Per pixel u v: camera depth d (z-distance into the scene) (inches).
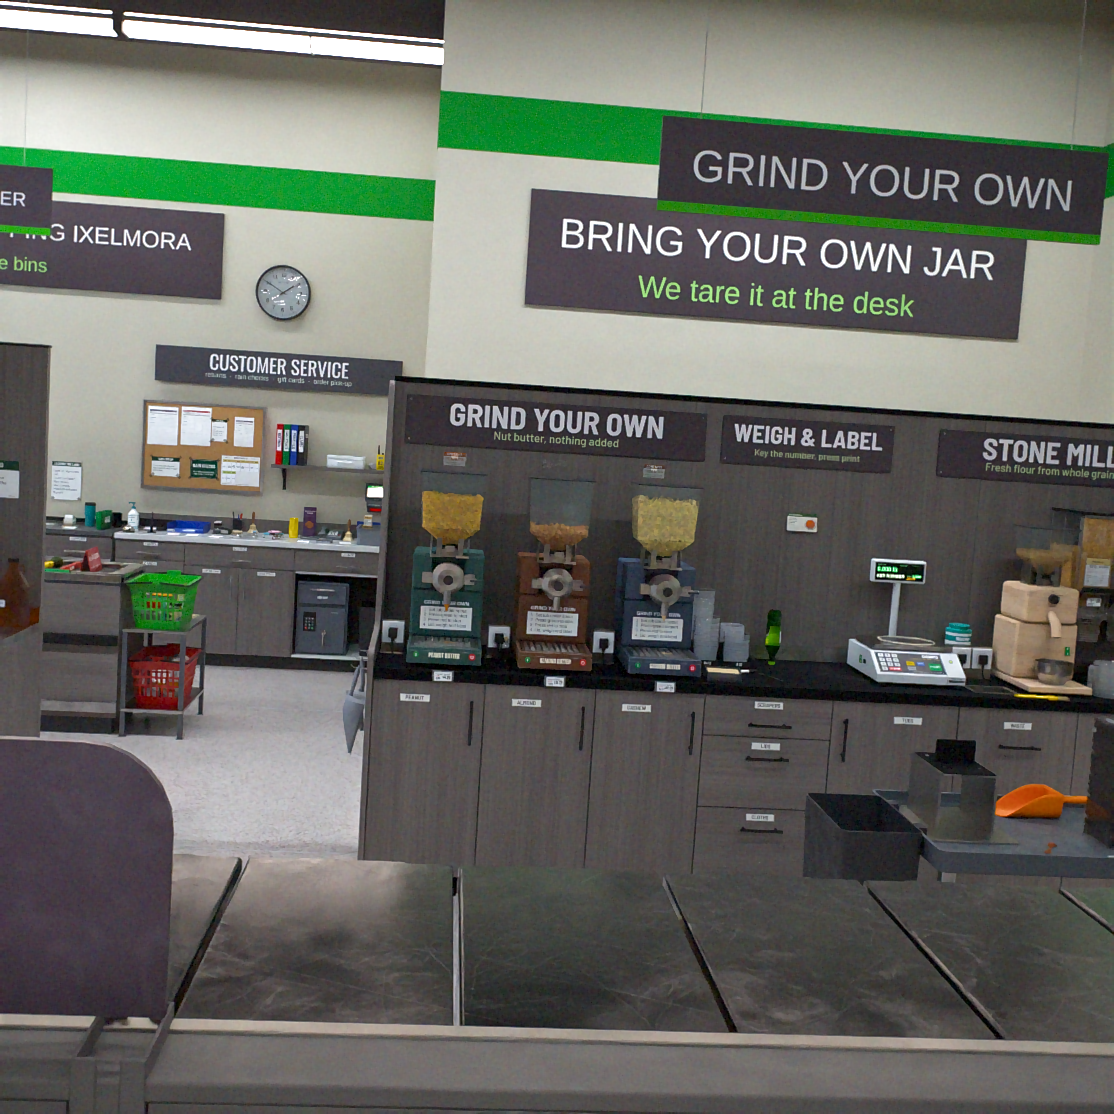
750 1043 25.48
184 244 384.19
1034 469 226.78
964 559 227.88
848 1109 23.76
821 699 202.49
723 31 286.99
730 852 203.51
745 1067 24.64
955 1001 31.25
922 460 225.61
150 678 291.93
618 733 200.31
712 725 201.32
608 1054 24.81
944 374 298.16
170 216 383.12
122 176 381.80
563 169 287.21
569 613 208.07
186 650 308.82
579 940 33.51
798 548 225.43
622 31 285.34
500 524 221.08
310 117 384.37
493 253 287.80
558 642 208.59
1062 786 206.65
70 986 23.90
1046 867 119.85
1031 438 226.20
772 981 31.73
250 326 388.82
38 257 381.39
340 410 393.21
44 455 214.24
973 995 31.67
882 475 225.32
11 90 377.28
